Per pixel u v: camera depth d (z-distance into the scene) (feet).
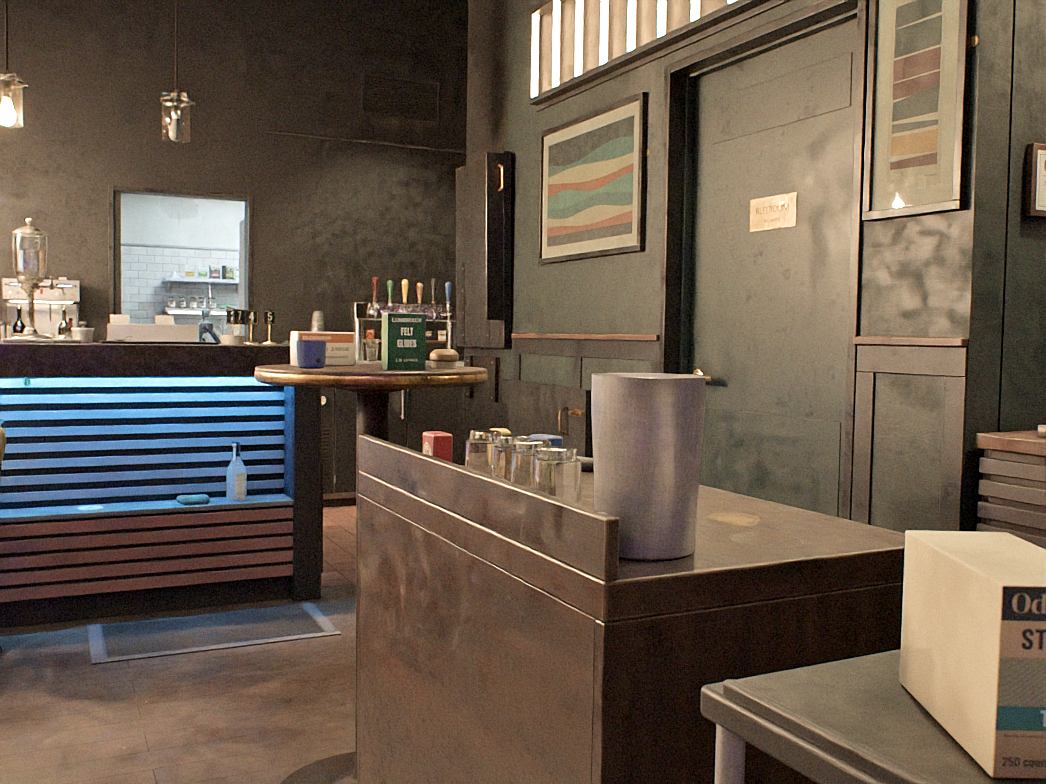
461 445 21.547
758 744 2.416
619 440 3.231
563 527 3.189
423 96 23.097
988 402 7.438
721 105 10.399
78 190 19.907
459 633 4.011
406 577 4.601
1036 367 7.667
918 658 2.515
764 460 9.839
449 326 22.314
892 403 7.977
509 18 14.481
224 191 21.198
